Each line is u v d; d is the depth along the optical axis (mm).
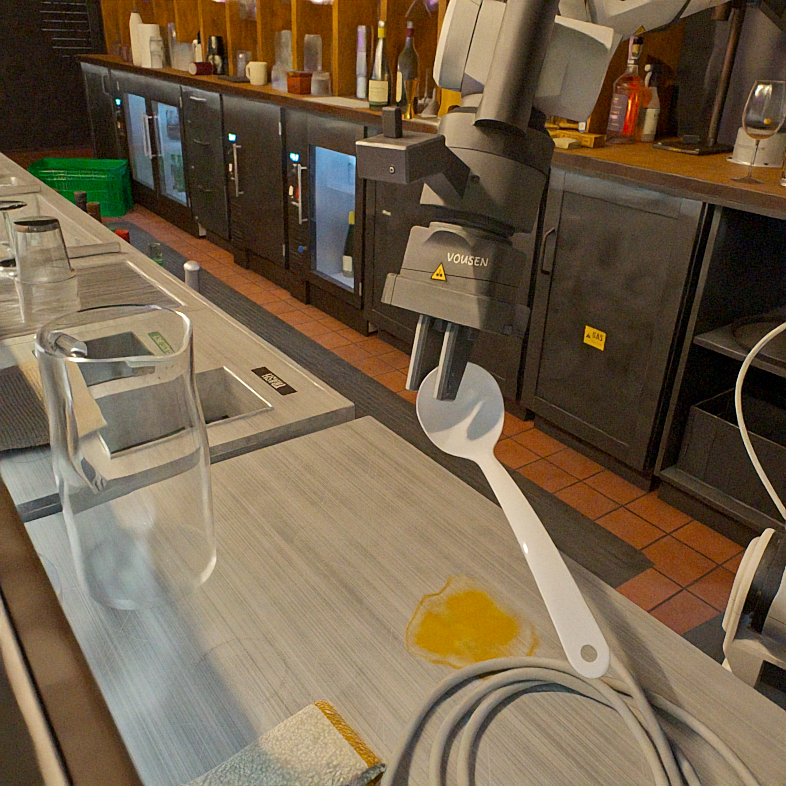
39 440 788
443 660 545
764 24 2057
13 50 6387
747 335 1855
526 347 2334
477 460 550
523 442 2378
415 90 2487
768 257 1923
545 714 506
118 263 1376
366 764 440
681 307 1841
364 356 2939
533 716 504
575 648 435
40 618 170
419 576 627
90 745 142
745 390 2098
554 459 2291
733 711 513
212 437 820
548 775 465
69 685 154
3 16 6253
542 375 2285
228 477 750
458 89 549
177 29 4288
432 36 2919
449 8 521
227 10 3752
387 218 2742
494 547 665
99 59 4861
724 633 1418
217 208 3953
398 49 2852
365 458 792
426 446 2325
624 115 2109
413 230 566
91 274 1319
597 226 1982
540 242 2182
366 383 2711
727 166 1860
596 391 2124
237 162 3653
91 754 140
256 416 866
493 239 537
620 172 1853
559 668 527
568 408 2230
